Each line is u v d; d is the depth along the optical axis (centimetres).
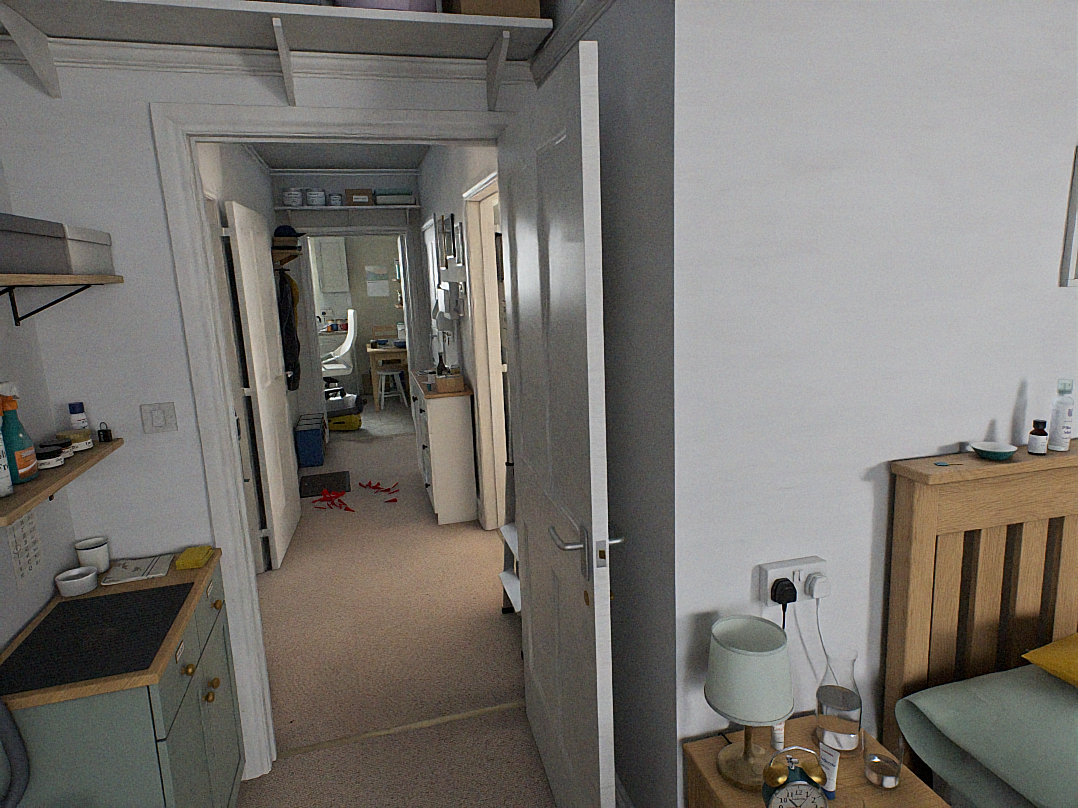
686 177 128.5
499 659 284.4
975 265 149.0
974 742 136.4
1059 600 164.9
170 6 159.0
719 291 134.5
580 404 142.0
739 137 129.8
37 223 143.6
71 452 174.2
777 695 129.1
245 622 215.4
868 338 145.4
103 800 145.6
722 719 153.2
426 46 191.0
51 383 191.0
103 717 142.6
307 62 190.9
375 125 199.4
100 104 182.6
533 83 209.3
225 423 204.3
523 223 187.8
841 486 150.4
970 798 138.3
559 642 187.3
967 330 151.6
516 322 208.4
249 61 187.5
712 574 145.8
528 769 221.9
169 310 195.2
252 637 217.1
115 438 194.1
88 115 182.4
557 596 184.7
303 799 214.2
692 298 133.2
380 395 889.9
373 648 297.2
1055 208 151.7
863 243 140.9
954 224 145.8
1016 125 145.2
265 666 225.3
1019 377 157.7
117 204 187.5
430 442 428.6
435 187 521.1
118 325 192.6
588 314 132.6
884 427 150.6
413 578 363.5
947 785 143.9
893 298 145.2
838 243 139.4
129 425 197.8
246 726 220.6
